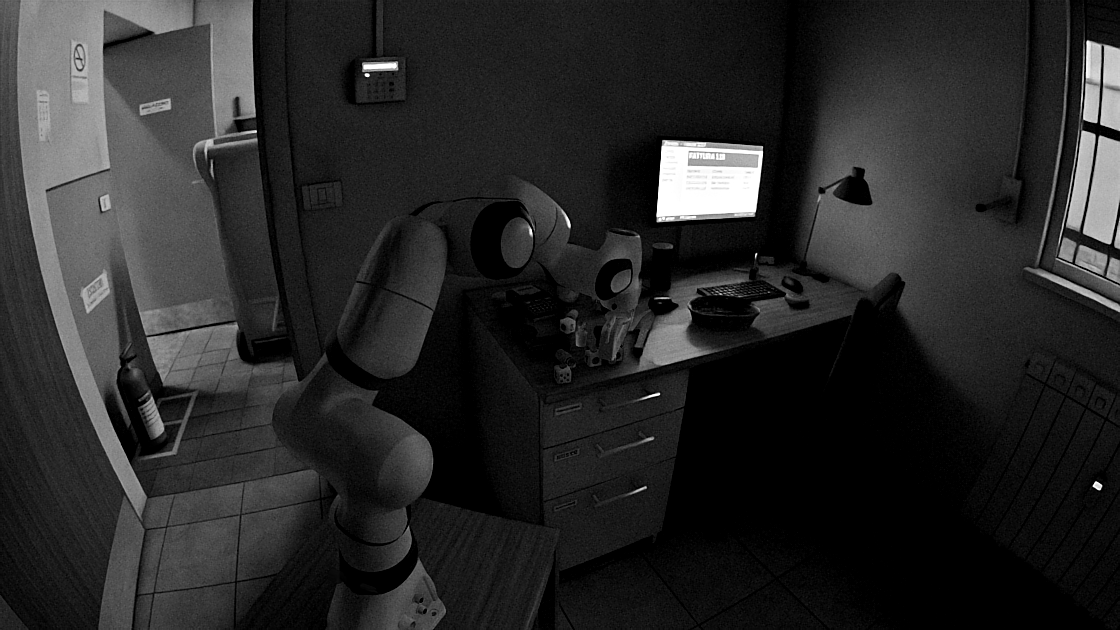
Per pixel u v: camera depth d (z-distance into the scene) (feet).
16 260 2.517
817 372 6.591
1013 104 3.506
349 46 3.828
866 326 3.785
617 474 4.266
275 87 3.632
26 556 1.903
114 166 7.422
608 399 3.850
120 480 4.220
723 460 5.902
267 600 2.171
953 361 4.766
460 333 5.509
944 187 4.531
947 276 4.707
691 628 4.131
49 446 2.732
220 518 4.883
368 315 1.804
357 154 4.270
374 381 1.907
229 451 6.023
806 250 6.225
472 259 2.085
